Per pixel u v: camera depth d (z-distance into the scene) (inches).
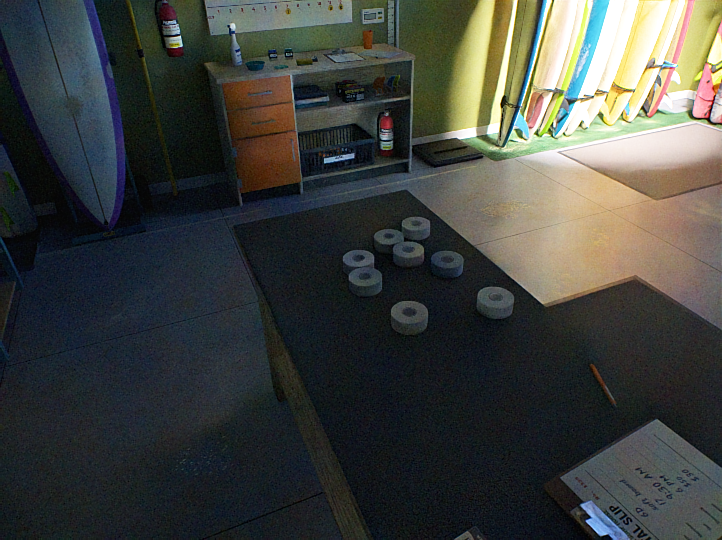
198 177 159.44
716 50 185.10
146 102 143.81
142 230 137.22
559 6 170.51
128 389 90.57
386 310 56.20
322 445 67.40
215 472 76.27
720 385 87.45
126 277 119.95
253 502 72.12
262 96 135.17
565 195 149.29
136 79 140.03
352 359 50.00
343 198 151.55
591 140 185.34
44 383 92.32
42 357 98.02
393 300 57.65
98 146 127.62
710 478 38.28
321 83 159.02
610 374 47.46
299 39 151.20
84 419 85.24
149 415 85.58
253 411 85.69
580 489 37.83
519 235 131.09
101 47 120.52
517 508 36.90
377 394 46.20
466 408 44.60
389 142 162.61
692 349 94.86
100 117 125.50
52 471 77.15
